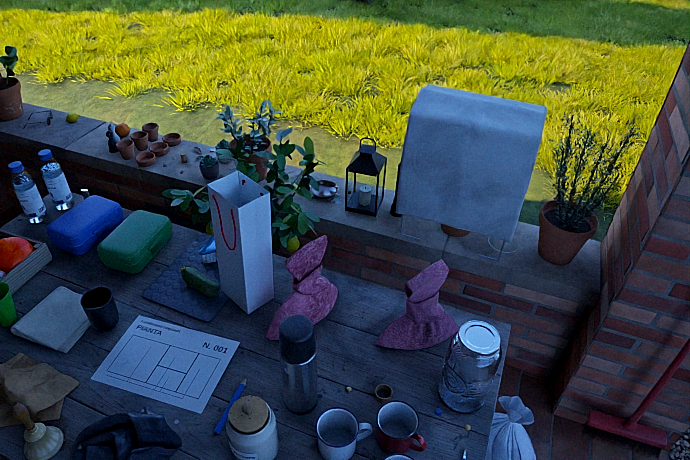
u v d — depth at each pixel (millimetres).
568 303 1799
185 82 4120
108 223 1533
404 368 1211
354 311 1348
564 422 1910
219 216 1170
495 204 1618
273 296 1375
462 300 1991
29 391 1088
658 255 1370
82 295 1355
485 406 1134
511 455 1417
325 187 2129
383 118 3689
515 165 1520
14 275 1341
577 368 1742
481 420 1107
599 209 2909
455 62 4459
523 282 1792
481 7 6087
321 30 5126
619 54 4867
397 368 1211
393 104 3810
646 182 1506
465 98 1618
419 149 1609
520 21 5584
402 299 1385
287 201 1774
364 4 5889
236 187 1228
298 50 4700
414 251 1901
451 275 1930
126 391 1141
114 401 1120
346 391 1159
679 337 1499
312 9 5643
